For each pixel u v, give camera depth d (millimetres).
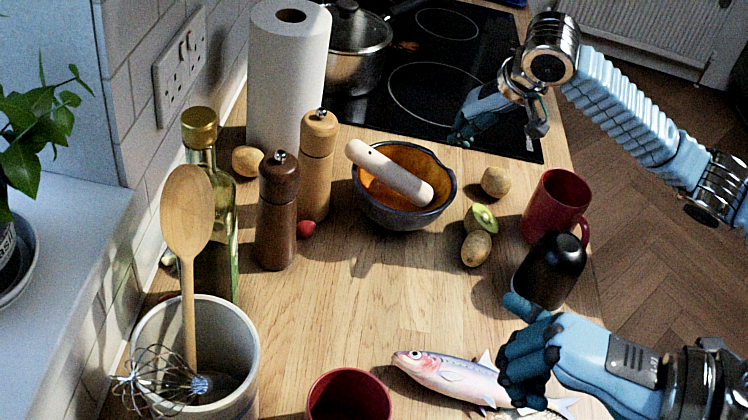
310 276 719
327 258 744
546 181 819
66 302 443
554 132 1041
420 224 749
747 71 3128
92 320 507
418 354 622
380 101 1002
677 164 671
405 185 777
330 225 786
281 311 675
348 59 935
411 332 684
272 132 797
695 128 2977
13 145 351
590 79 618
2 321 415
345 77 961
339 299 702
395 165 774
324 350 647
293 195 637
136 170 567
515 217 859
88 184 540
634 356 321
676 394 293
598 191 2395
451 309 718
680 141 674
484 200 874
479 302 733
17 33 427
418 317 702
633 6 3052
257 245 694
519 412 615
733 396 275
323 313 683
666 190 2497
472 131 753
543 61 609
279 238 672
